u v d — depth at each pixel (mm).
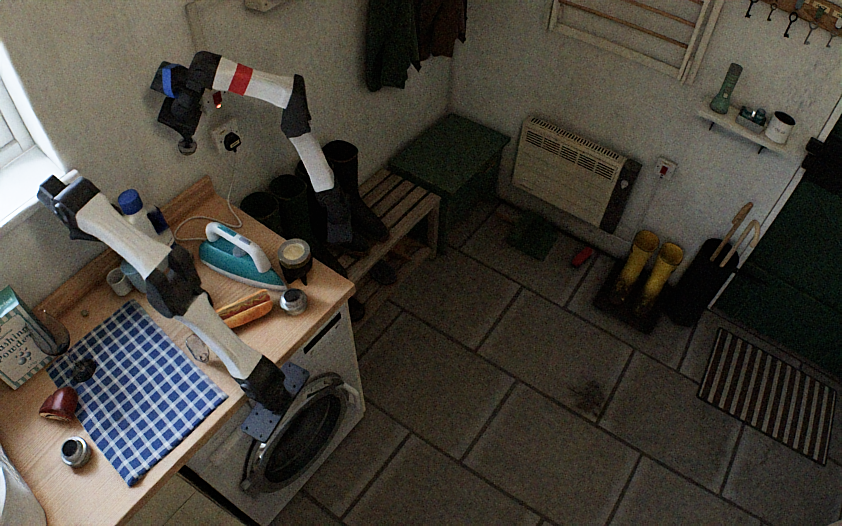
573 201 2429
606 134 2199
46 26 886
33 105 948
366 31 1819
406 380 2150
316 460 1671
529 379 2168
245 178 1677
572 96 2182
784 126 1563
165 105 1144
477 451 1953
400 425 2017
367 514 1776
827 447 1916
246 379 985
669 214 2249
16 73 880
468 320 2358
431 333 2306
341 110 1938
